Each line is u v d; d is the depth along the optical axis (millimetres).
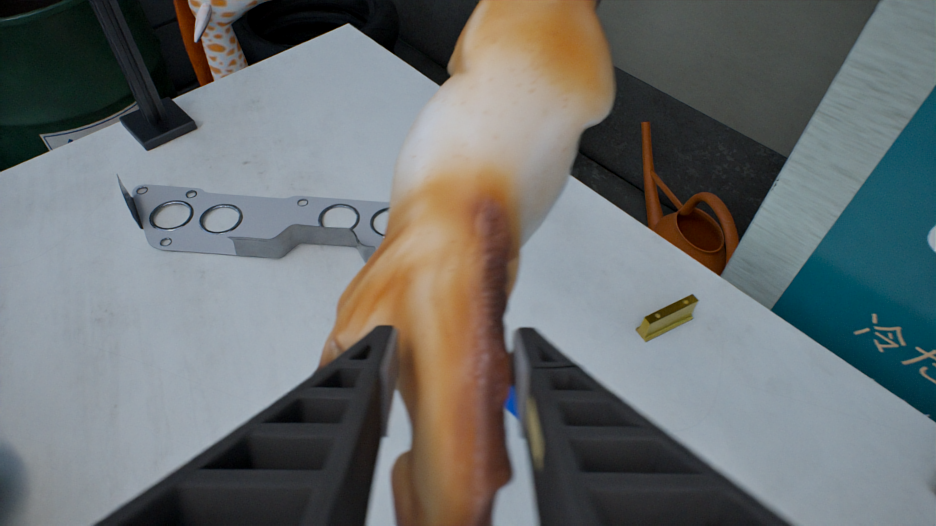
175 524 79
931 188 470
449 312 139
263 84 767
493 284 142
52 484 461
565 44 176
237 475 81
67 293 566
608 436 94
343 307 174
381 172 679
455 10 1841
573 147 183
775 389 531
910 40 428
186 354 531
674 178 1603
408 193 173
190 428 491
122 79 1235
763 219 590
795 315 626
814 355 554
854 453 498
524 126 171
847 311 580
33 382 511
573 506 76
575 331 560
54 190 644
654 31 1411
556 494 85
